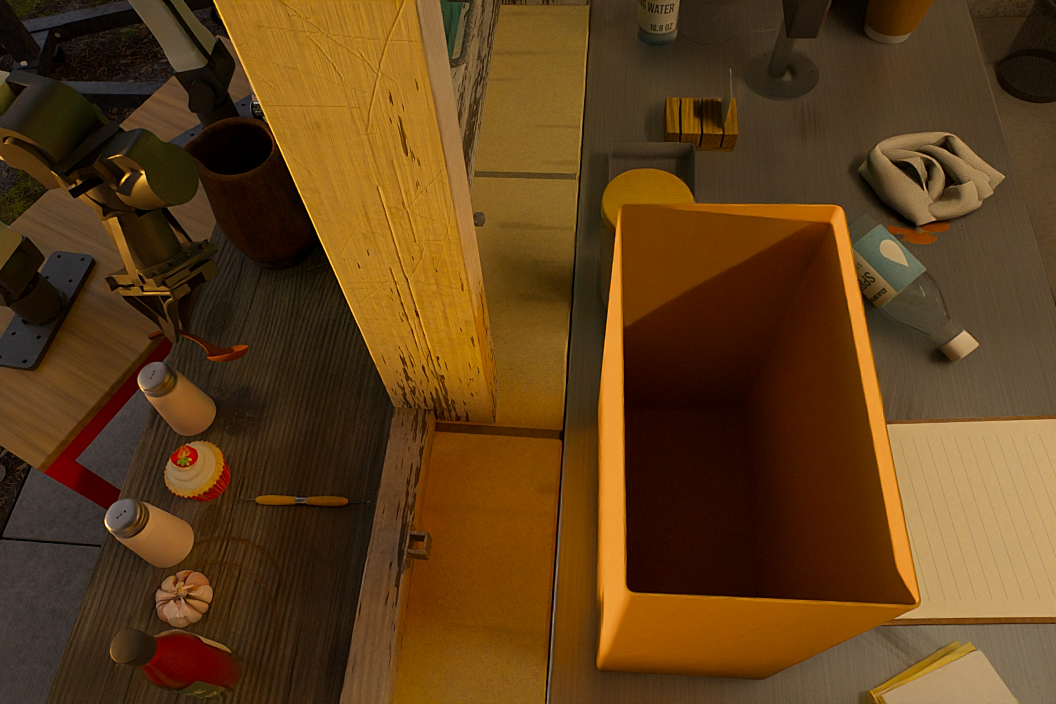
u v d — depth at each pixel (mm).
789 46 1074
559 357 927
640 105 1124
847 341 540
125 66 2666
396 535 799
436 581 805
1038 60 2379
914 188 970
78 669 786
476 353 741
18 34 2403
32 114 651
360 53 437
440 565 813
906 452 834
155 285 734
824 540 578
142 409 1992
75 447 1019
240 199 892
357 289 660
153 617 807
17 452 987
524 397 904
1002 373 878
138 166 662
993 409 857
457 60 857
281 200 921
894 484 457
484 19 1194
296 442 895
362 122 485
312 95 468
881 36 1144
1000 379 874
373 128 488
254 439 900
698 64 1159
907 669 729
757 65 1139
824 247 594
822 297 596
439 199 544
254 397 928
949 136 1005
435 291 651
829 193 1022
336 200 556
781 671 740
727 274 643
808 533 616
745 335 728
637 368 799
